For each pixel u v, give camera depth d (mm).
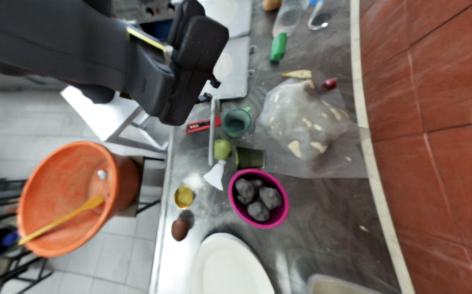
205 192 573
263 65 630
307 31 617
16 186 2008
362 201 471
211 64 262
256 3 702
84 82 195
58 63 166
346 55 565
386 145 449
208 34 226
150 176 1609
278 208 469
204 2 752
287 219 497
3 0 137
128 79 198
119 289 1445
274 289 475
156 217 1494
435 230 370
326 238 470
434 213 370
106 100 872
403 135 416
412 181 400
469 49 336
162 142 1666
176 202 580
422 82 391
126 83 202
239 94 598
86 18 165
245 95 598
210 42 235
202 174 591
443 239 361
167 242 571
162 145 1658
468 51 336
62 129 2067
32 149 2096
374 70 495
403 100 420
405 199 414
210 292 479
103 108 887
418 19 414
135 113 856
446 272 363
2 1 137
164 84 176
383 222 452
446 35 366
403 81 424
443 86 360
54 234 962
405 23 438
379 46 490
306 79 577
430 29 391
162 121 301
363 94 517
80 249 1621
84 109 918
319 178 501
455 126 343
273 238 496
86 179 1256
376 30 507
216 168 574
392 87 445
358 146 499
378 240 450
